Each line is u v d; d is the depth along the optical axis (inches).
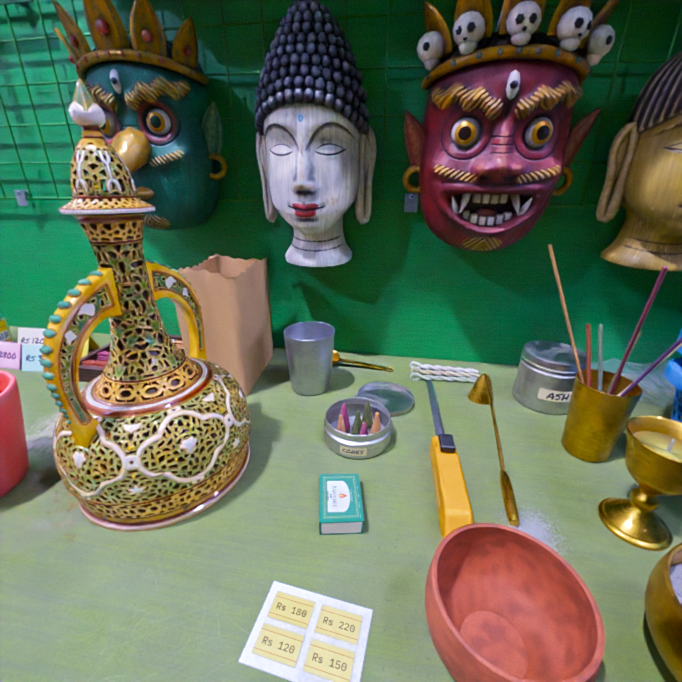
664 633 7.47
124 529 11.43
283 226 21.46
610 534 11.49
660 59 15.38
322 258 19.41
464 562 9.51
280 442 15.54
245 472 13.90
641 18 15.30
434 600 7.49
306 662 8.28
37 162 21.81
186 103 17.20
